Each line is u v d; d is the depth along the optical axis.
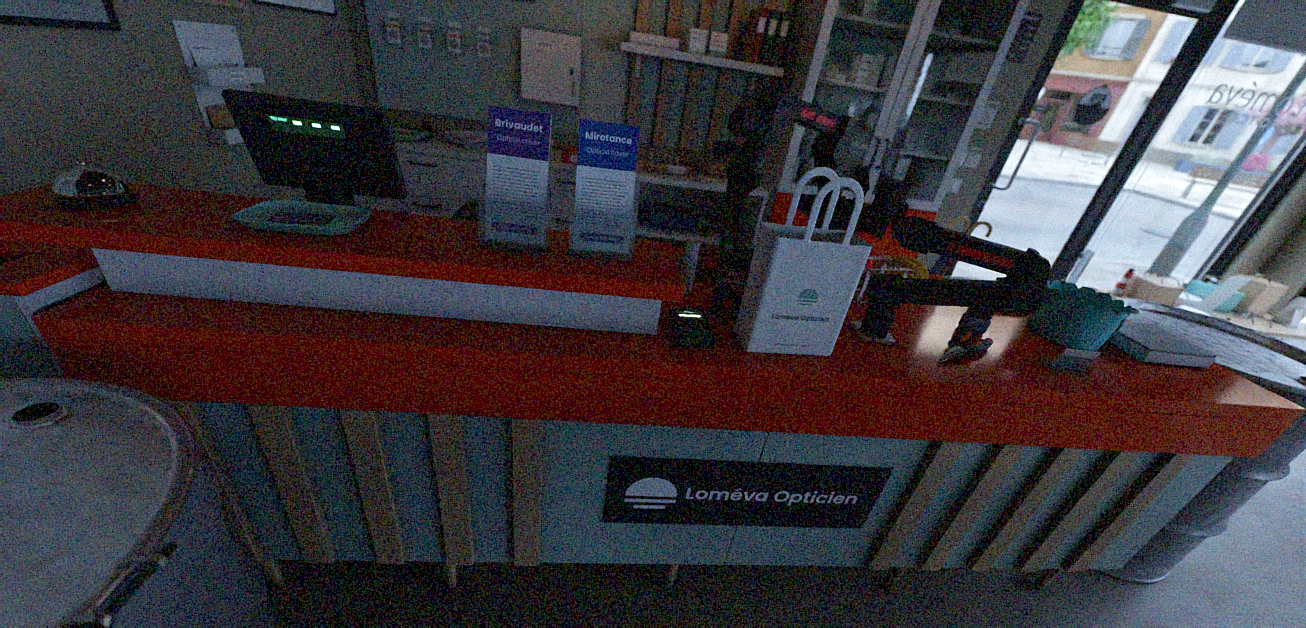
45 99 1.113
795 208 0.927
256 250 0.681
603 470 1.061
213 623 0.624
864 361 1.015
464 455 0.992
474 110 2.575
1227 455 1.177
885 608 1.493
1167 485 1.256
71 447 0.625
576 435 1.002
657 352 0.928
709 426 0.990
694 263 1.148
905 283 1.038
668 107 2.644
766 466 1.088
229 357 0.819
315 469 0.992
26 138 1.082
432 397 0.896
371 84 2.494
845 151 1.256
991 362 1.097
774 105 1.102
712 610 1.409
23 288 0.751
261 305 0.877
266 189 1.864
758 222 2.576
